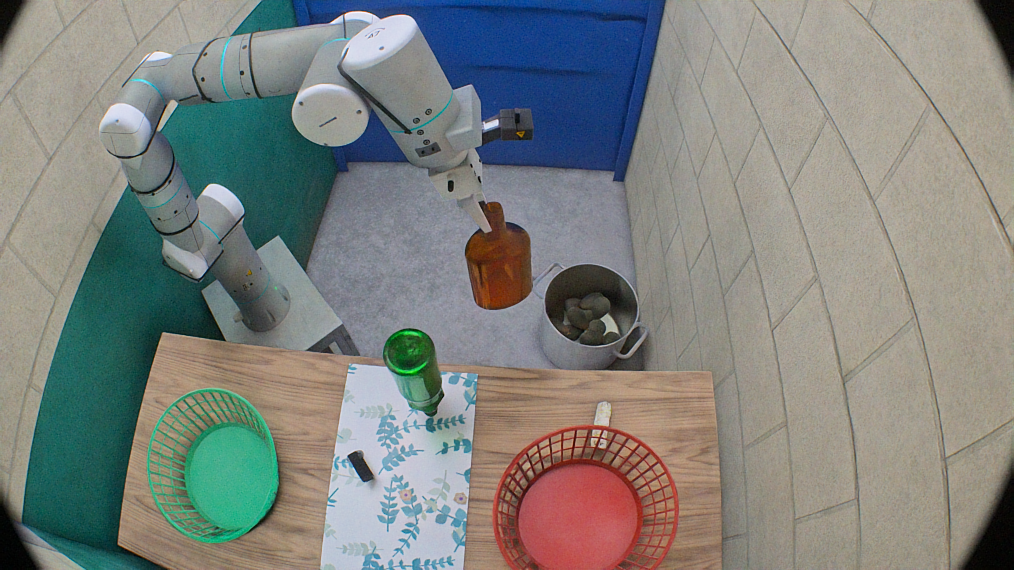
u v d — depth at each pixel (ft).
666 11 5.378
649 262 6.417
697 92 4.536
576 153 8.032
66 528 2.040
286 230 6.426
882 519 1.512
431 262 7.287
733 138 3.720
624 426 3.227
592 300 6.503
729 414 3.560
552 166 8.317
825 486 2.078
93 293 2.762
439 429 3.206
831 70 2.179
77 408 2.480
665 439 3.166
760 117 3.193
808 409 2.423
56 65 1.994
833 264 2.302
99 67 2.472
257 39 1.983
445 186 2.340
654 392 3.358
